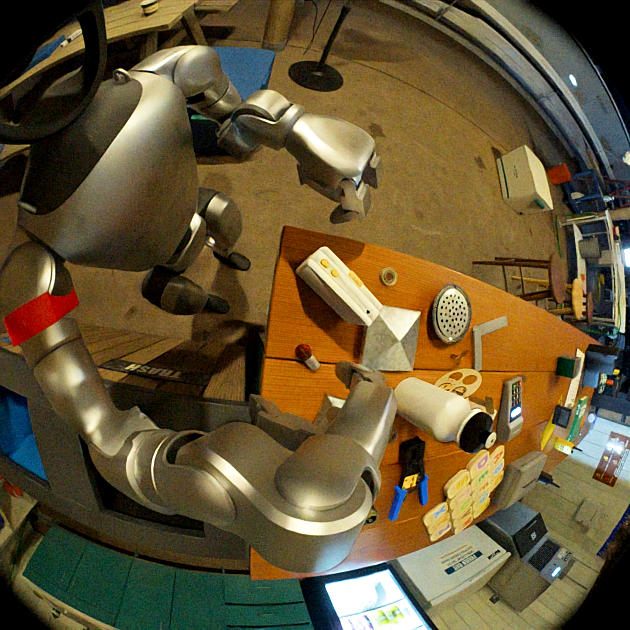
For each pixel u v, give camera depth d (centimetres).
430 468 46.6
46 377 12.4
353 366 25.8
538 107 197.0
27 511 66.5
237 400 49.5
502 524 147.3
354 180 21.7
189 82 15.6
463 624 70.3
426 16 125.4
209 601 90.3
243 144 23.0
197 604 83.9
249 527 9.0
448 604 91.0
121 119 11.8
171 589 89.6
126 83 10.6
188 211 34.4
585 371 73.3
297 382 38.1
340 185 23.2
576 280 109.6
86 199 13.3
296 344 37.6
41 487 31.8
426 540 51.1
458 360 42.4
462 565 117.5
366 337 38.9
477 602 93.0
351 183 21.8
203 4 52.2
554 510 163.7
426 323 42.6
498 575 106.8
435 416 30.4
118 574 79.8
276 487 9.3
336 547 7.7
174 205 27.1
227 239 66.2
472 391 35.4
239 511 9.3
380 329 38.5
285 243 36.1
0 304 9.4
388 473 43.8
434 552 144.0
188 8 32.9
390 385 41.9
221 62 69.7
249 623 77.9
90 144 10.8
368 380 22.1
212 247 84.9
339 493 8.9
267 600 103.4
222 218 55.5
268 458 11.4
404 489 43.0
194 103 21.1
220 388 54.9
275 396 37.5
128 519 40.5
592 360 68.0
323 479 9.4
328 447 12.0
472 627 60.8
